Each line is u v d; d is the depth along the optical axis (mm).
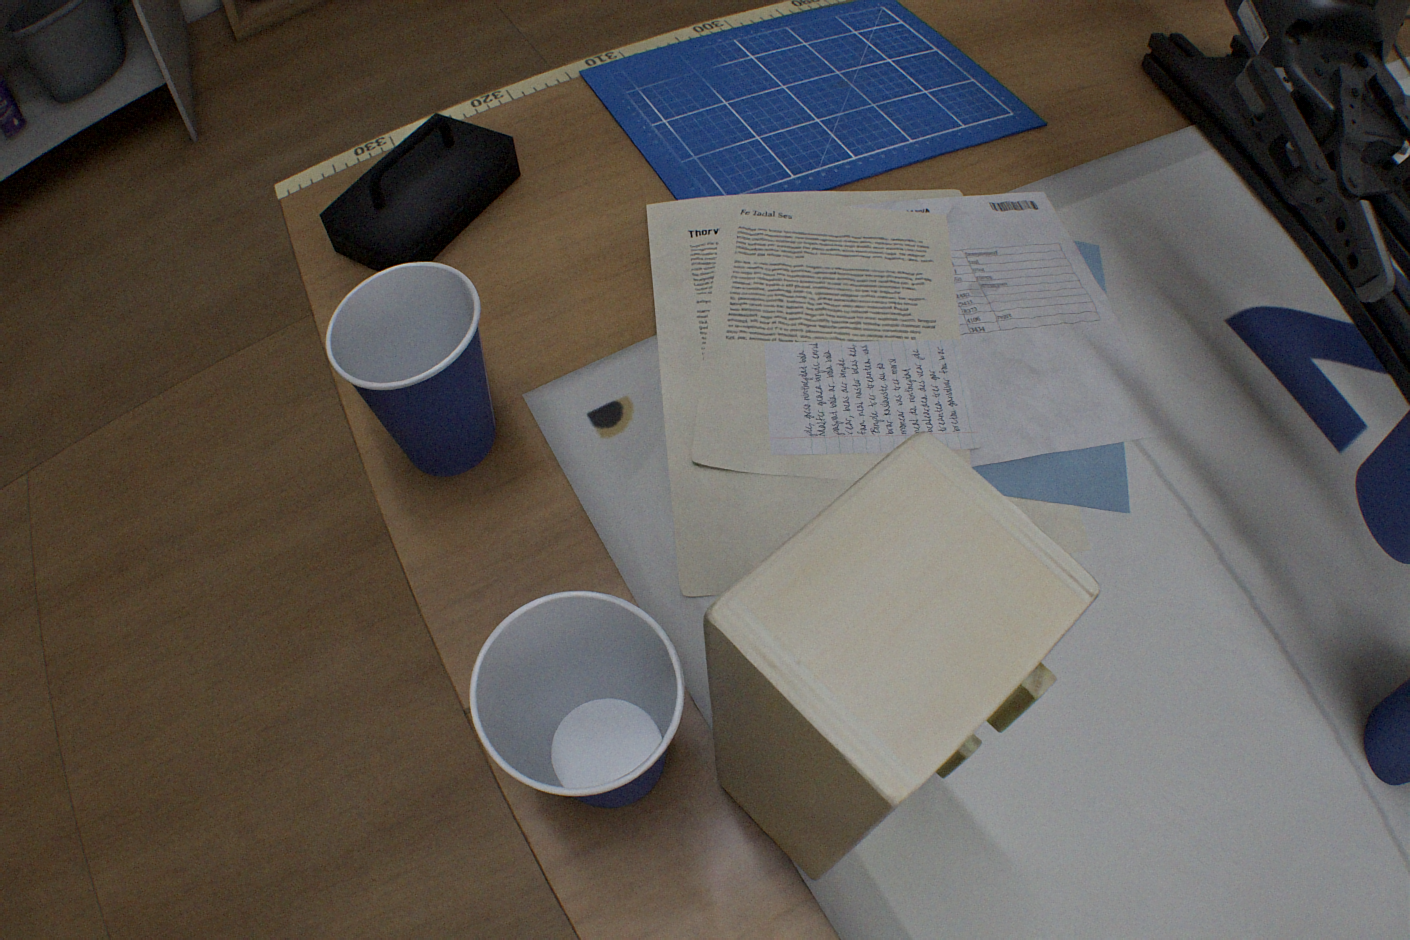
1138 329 528
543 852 376
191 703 1027
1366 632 412
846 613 209
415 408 412
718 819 384
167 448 1242
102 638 1071
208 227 1512
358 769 991
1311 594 428
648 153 612
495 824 961
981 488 226
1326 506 457
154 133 1718
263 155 1621
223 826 942
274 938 871
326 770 989
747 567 447
